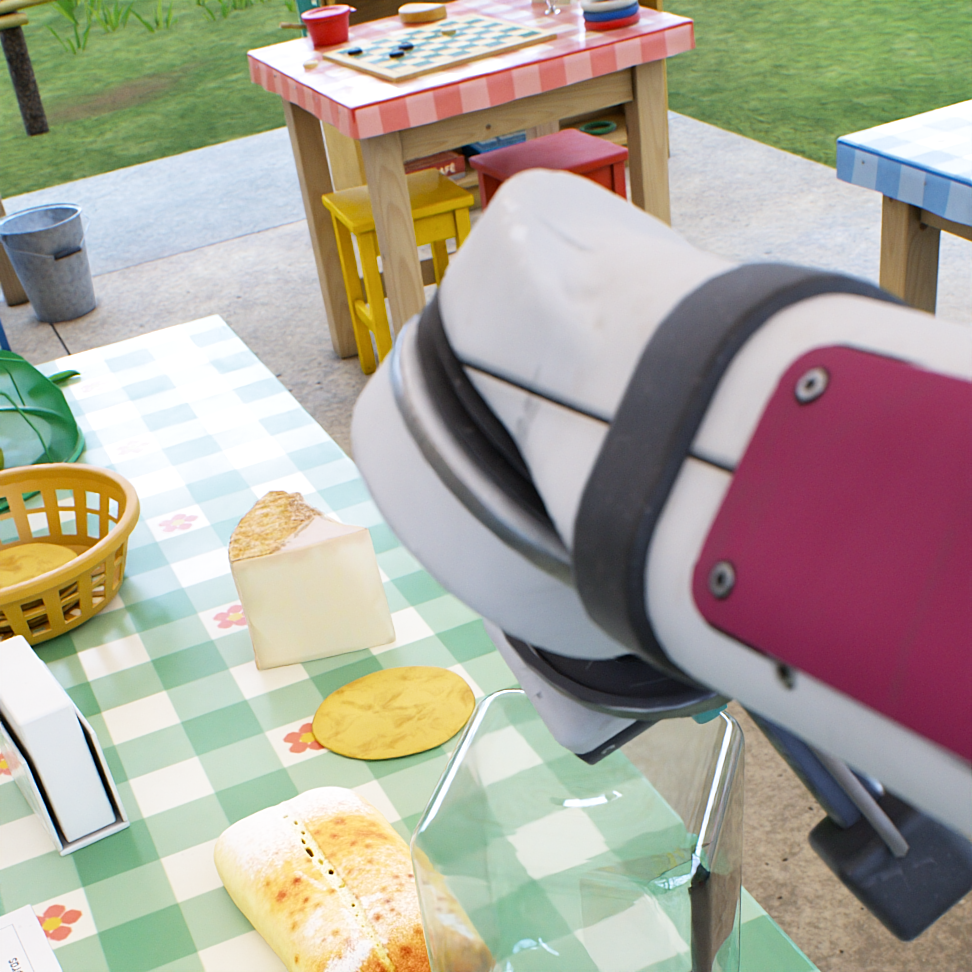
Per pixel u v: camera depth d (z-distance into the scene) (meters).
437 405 0.208
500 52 3.141
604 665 0.299
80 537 1.565
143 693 1.331
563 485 0.188
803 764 0.292
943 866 0.286
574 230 0.204
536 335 0.190
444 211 3.406
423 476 0.207
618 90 3.243
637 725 0.352
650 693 0.297
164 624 1.424
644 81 3.237
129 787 1.219
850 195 4.386
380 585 1.303
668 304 0.180
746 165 4.758
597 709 0.301
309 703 1.279
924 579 0.136
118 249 5.034
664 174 3.376
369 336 3.776
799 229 4.220
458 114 3.053
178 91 7.027
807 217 4.289
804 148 4.811
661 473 0.170
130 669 1.367
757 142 4.938
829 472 0.149
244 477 1.660
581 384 0.188
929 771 0.138
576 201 0.212
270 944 1.027
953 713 0.131
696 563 0.164
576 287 0.192
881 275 2.429
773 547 0.154
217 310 4.396
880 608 0.140
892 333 0.153
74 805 1.143
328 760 1.208
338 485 1.609
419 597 1.394
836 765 0.275
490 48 3.144
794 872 2.126
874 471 0.144
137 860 1.141
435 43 3.263
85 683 1.359
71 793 1.137
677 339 0.172
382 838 1.046
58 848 1.151
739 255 4.125
